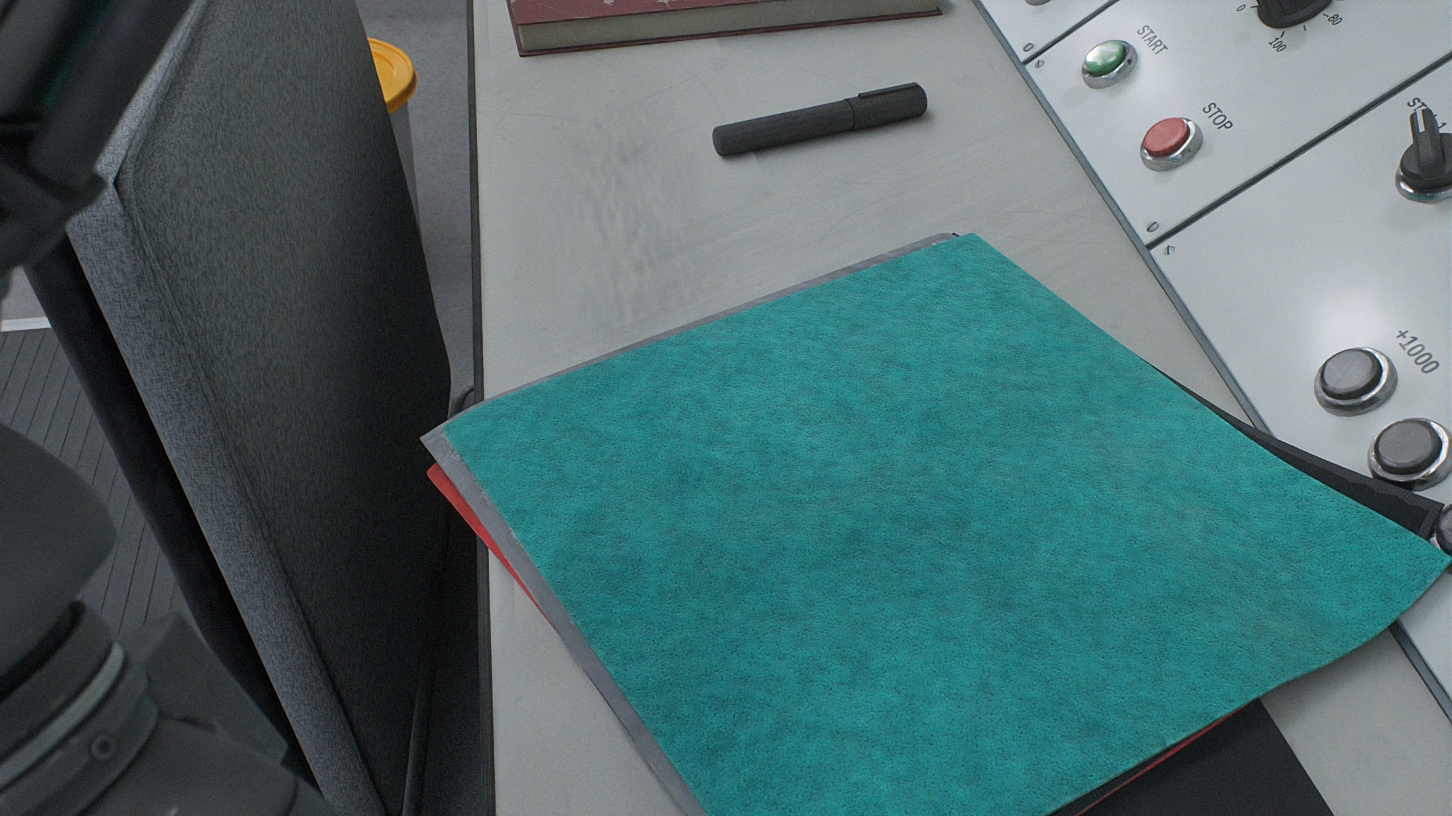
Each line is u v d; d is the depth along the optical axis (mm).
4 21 144
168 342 551
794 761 460
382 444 804
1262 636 501
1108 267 699
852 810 446
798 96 835
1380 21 696
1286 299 630
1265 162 687
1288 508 553
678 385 614
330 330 728
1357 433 570
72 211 156
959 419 596
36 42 147
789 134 782
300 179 702
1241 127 711
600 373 621
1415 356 574
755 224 730
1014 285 671
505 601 532
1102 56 793
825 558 529
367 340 816
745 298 680
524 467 574
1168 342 652
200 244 565
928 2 916
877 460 576
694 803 451
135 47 148
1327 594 520
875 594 515
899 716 473
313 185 729
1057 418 596
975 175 766
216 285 575
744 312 655
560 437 588
